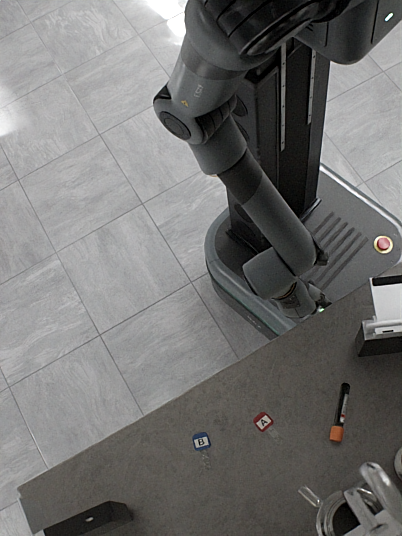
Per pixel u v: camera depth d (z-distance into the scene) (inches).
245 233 65.57
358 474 12.65
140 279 78.56
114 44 92.55
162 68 89.89
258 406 35.69
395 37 87.67
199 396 36.27
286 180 57.57
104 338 76.32
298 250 42.71
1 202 84.83
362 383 35.48
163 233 80.46
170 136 85.55
